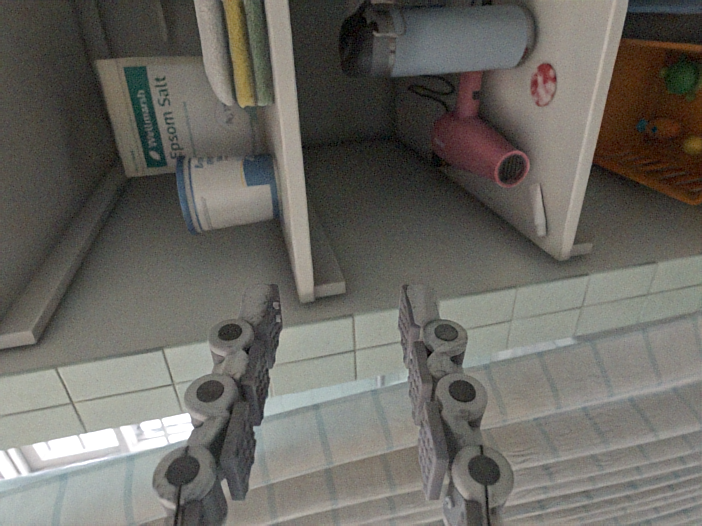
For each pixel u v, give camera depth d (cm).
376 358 59.0
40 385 49.1
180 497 10.6
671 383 73.3
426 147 103.5
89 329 54.3
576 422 76.2
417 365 14.1
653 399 79.2
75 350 51.0
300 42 108.5
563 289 61.2
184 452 11.5
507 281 60.5
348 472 70.2
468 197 86.3
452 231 74.0
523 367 71.0
